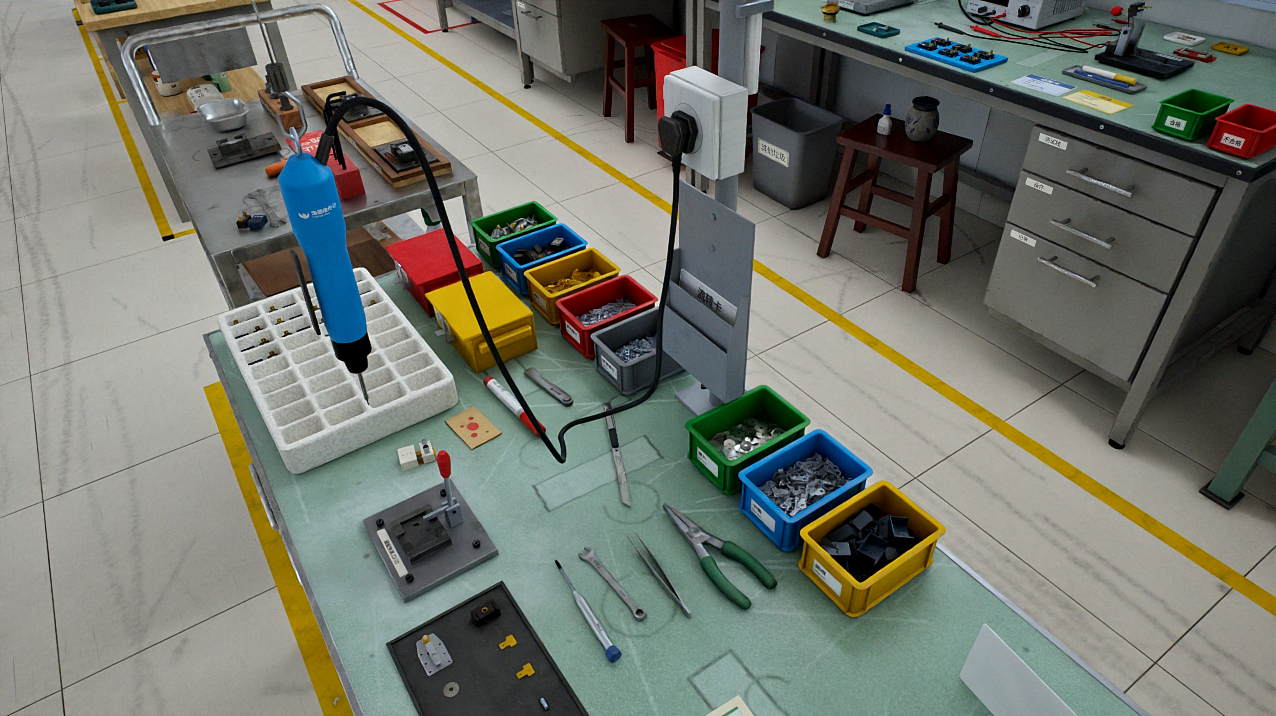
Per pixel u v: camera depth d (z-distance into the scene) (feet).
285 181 1.945
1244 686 4.964
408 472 3.229
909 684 2.464
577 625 2.658
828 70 10.495
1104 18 7.372
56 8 18.526
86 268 9.306
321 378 3.513
